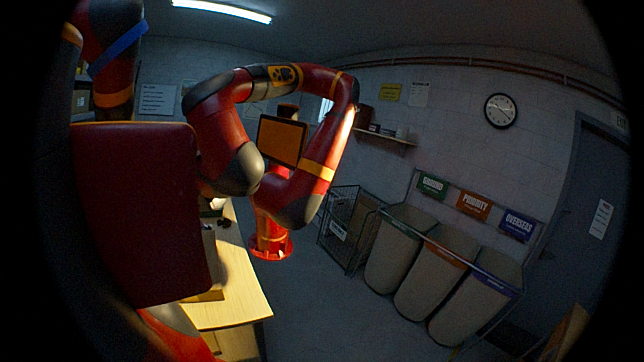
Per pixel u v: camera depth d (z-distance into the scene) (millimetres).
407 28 1303
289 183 478
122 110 154
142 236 69
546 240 591
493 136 1041
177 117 2290
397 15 1148
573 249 377
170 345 74
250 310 403
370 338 954
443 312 870
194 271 107
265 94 344
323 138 475
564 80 425
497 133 1011
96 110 108
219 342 551
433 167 1488
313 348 825
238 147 247
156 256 78
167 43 1702
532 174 769
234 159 239
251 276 539
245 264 585
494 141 1035
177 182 88
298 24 1678
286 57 3025
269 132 625
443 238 1298
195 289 109
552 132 613
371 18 1315
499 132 996
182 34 1732
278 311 1080
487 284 664
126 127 55
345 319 1125
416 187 1556
